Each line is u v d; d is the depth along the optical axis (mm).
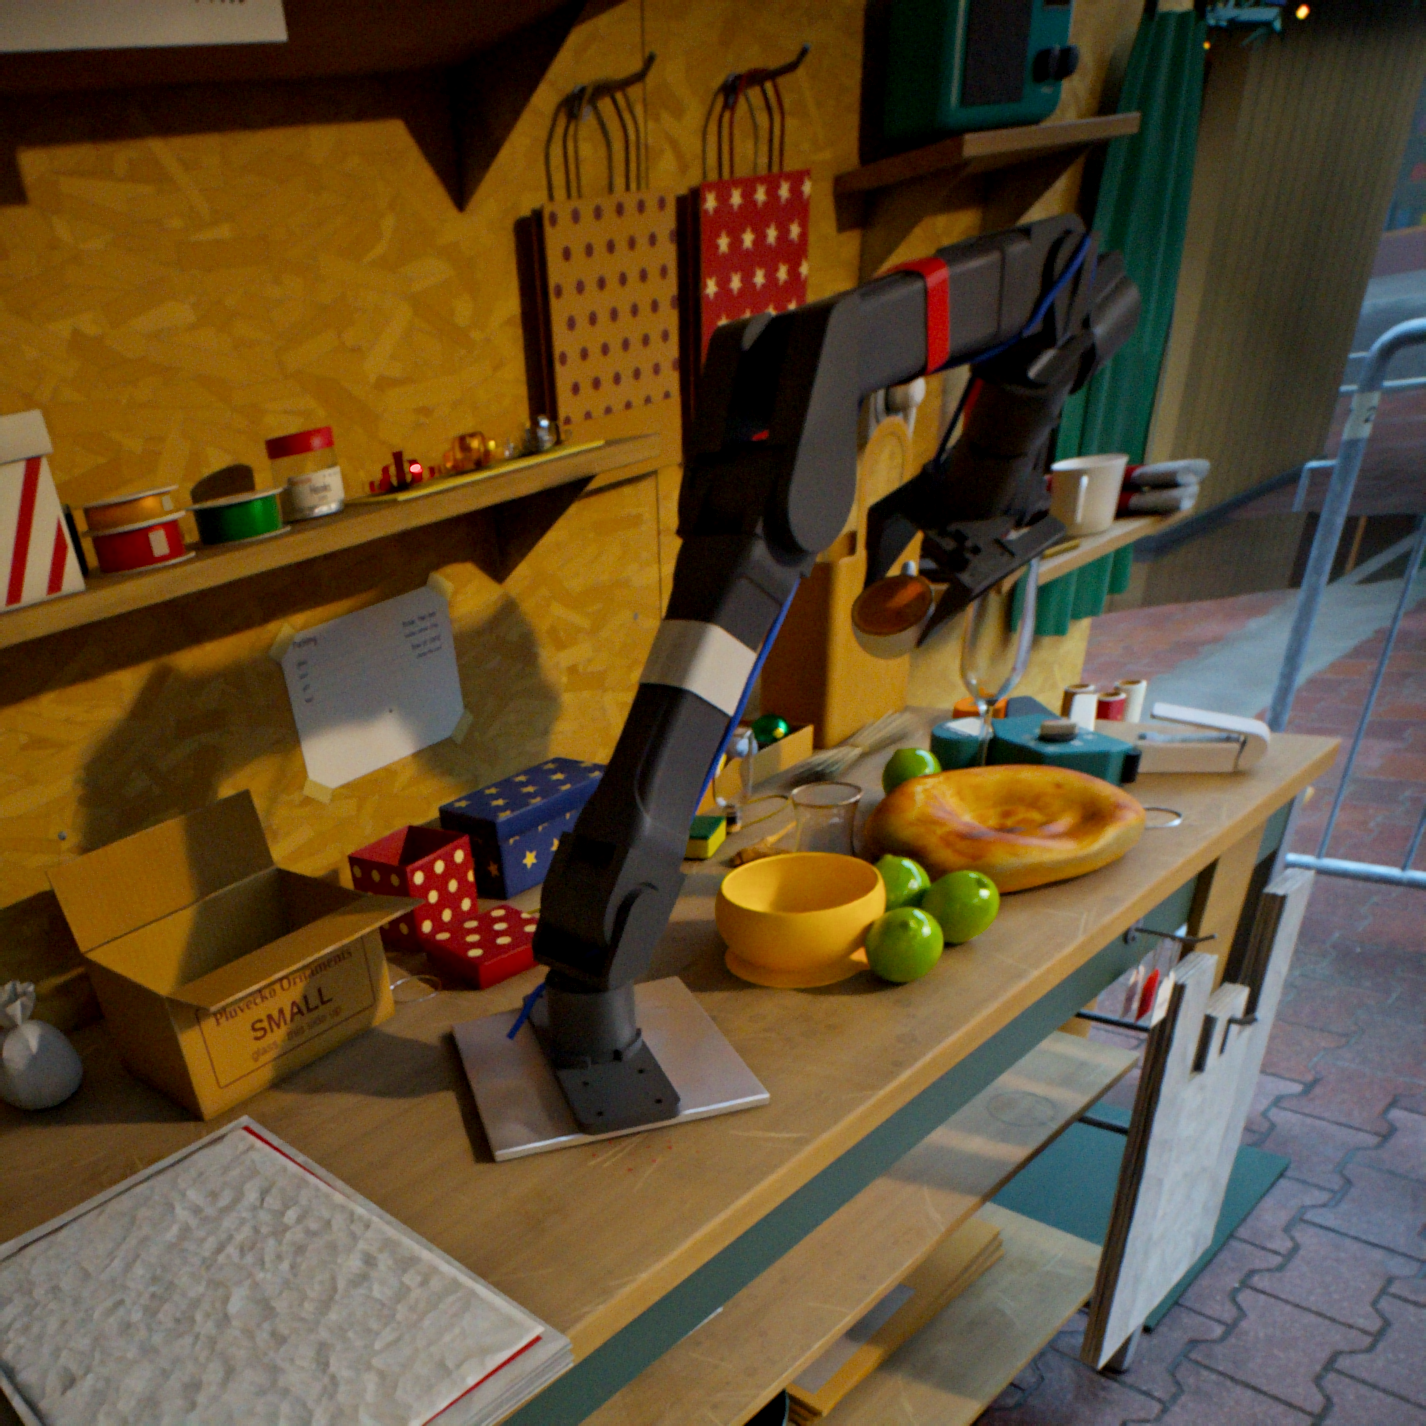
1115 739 1032
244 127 837
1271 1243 1682
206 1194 735
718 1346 1074
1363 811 2779
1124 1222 1103
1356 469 2004
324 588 1016
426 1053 867
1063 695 1842
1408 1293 1562
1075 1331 1614
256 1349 603
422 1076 839
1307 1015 2132
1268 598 4419
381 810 1147
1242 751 1009
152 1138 836
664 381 1127
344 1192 710
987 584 850
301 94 853
